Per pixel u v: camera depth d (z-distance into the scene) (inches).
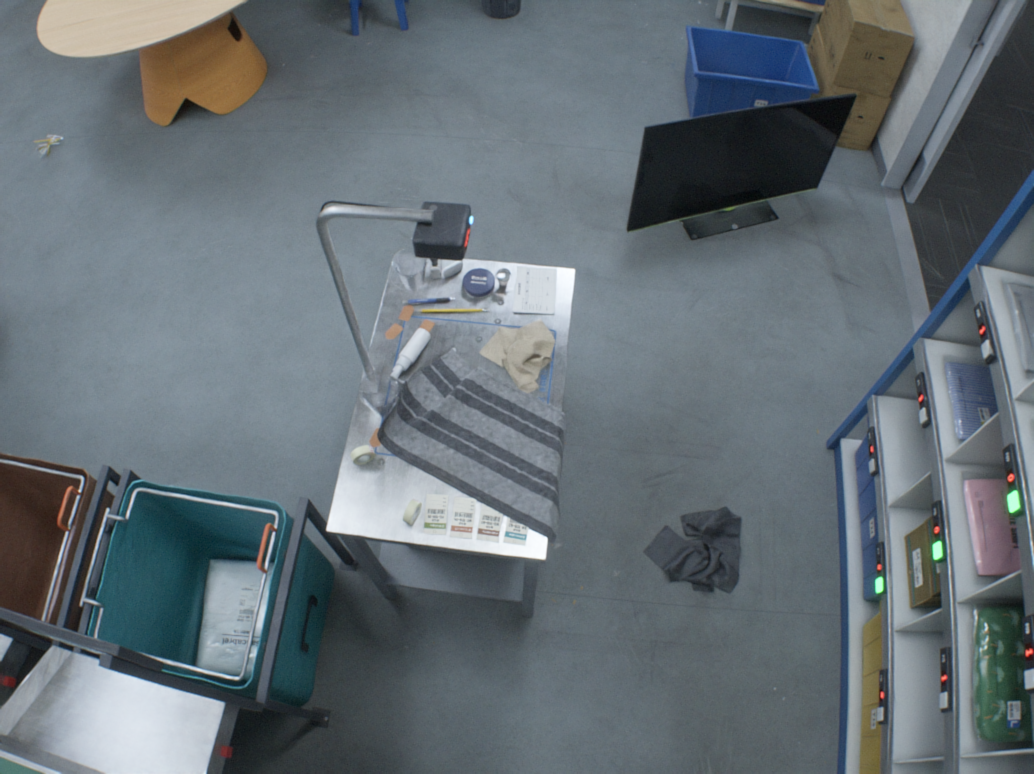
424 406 69.45
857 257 115.60
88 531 70.22
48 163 130.64
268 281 113.64
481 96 134.09
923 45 103.73
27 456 99.14
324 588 85.32
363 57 141.21
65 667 59.91
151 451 99.68
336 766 80.04
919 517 76.89
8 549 80.63
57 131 135.61
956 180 125.76
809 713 82.08
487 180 123.22
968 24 89.70
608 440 100.20
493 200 120.98
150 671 41.47
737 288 112.25
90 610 66.18
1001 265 60.90
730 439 100.06
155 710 57.81
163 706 58.34
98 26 105.50
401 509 64.82
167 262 116.17
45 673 57.50
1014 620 55.06
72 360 107.26
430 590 82.55
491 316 74.41
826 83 121.24
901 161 117.78
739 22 148.14
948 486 64.53
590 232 117.54
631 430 100.87
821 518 94.30
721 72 134.14
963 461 65.29
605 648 86.96
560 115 131.27
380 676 85.44
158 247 117.85
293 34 146.69
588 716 83.04
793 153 109.95
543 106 132.53
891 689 67.79
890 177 121.78
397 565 83.62
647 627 88.10
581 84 135.79
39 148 132.84
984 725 51.13
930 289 112.67
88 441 100.41
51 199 125.30
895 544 75.49
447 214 49.58
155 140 131.50
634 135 128.70
